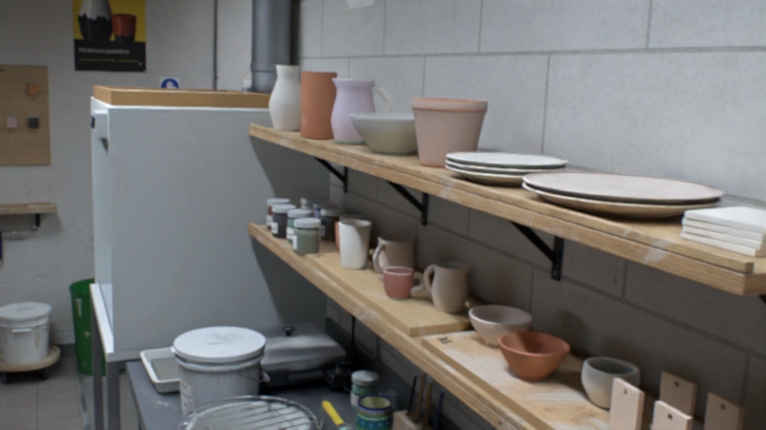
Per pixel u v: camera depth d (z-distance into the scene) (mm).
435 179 1223
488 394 1117
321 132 1959
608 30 1252
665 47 1139
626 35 1214
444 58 1760
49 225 4457
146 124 2214
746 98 1011
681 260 756
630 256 822
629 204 908
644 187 1104
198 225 2329
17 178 4342
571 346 1370
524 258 1495
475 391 1131
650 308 1187
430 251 1857
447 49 1746
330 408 1995
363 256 1786
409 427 1797
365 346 2256
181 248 2320
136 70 4502
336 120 1839
